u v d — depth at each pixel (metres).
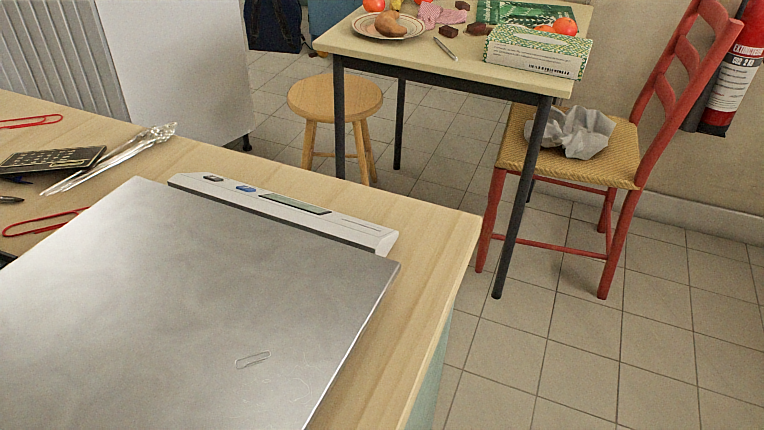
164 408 0.348
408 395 0.416
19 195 0.594
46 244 0.463
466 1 1.615
